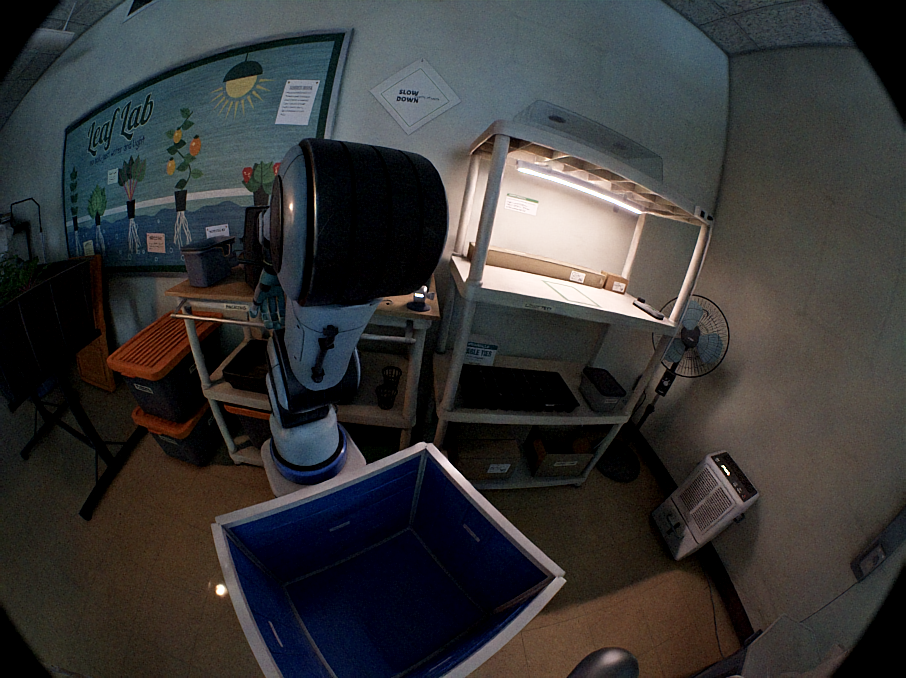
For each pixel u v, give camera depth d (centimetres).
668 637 53.3
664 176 104.2
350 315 20.7
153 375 71.4
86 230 81.7
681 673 33.7
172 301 119.7
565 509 125.0
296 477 55.8
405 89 85.6
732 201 96.2
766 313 82.4
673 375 122.1
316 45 68.7
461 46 76.1
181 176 87.3
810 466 44.7
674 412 143.0
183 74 58.4
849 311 32.8
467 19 68.3
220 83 68.2
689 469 120.5
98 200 76.1
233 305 74.2
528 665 56.4
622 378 167.4
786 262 67.3
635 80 79.0
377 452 119.9
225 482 103.5
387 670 44.3
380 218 13.9
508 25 69.7
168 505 79.7
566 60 77.9
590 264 128.4
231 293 71.8
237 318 129.6
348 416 98.3
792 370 65.2
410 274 17.6
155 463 93.9
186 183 89.8
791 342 66.8
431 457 68.3
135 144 69.3
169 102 64.4
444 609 65.2
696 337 102.6
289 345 27.7
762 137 60.5
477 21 68.9
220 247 72.3
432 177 15.7
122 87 45.7
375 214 13.7
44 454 47.9
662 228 118.6
